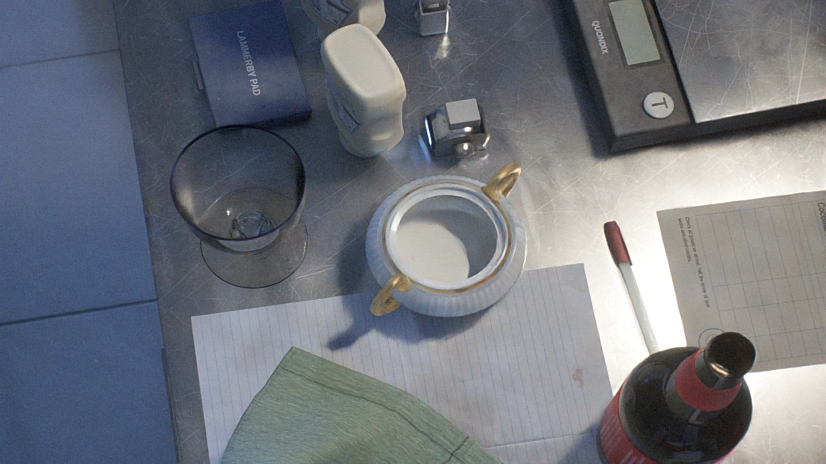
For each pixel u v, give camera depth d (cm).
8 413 204.1
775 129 126.9
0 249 212.0
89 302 209.5
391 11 130.3
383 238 117.6
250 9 128.3
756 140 126.6
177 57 128.6
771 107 122.7
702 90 123.2
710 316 121.3
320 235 123.3
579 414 118.4
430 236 122.5
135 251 212.1
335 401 117.7
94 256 211.8
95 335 207.9
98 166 216.4
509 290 121.8
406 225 122.8
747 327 121.0
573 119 127.1
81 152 217.1
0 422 203.6
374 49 113.1
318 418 116.7
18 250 212.0
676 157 126.0
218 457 117.0
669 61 124.9
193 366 119.5
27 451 202.3
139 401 204.8
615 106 123.5
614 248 122.6
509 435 117.8
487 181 125.1
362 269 122.4
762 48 124.5
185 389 118.8
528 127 126.8
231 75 126.2
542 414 118.4
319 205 124.2
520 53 129.1
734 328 121.0
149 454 202.4
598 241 123.4
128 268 211.2
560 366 119.7
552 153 126.0
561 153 126.0
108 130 218.3
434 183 119.3
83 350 207.2
